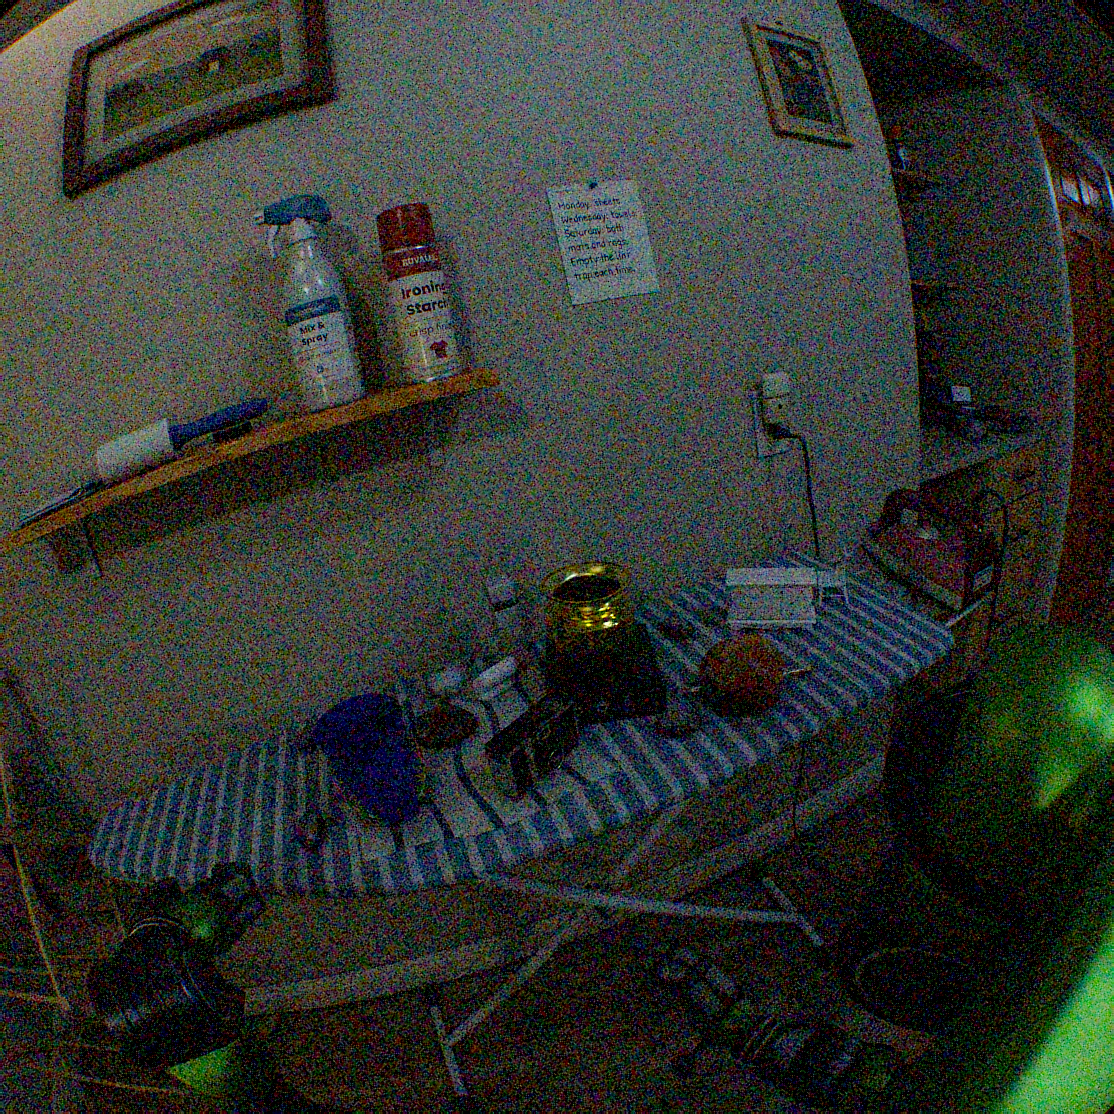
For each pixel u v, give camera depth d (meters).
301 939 1.020
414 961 1.133
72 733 0.726
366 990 1.120
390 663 0.873
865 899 0.230
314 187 0.606
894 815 0.196
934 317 1.692
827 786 1.383
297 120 0.557
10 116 0.339
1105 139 0.966
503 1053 0.980
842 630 0.752
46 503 0.574
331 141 0.586
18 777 0.703
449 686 0.764
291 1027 1.039
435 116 0.614
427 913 1.089
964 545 0.756
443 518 0.824
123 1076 0.762
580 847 1.146
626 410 0.854
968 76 0.963
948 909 0.155
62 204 0.470
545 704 0.623
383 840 0.559
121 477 0.551
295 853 0.550
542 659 0.834
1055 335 1.210
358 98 0.570
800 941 1.104
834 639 0.738
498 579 0.784
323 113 0.565
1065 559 1.574
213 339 0.636
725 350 0.869
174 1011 0.197
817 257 0.859
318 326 0.580
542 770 0.606
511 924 1.180
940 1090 0.056
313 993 1.078
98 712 0.734
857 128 0.784
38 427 0.575
